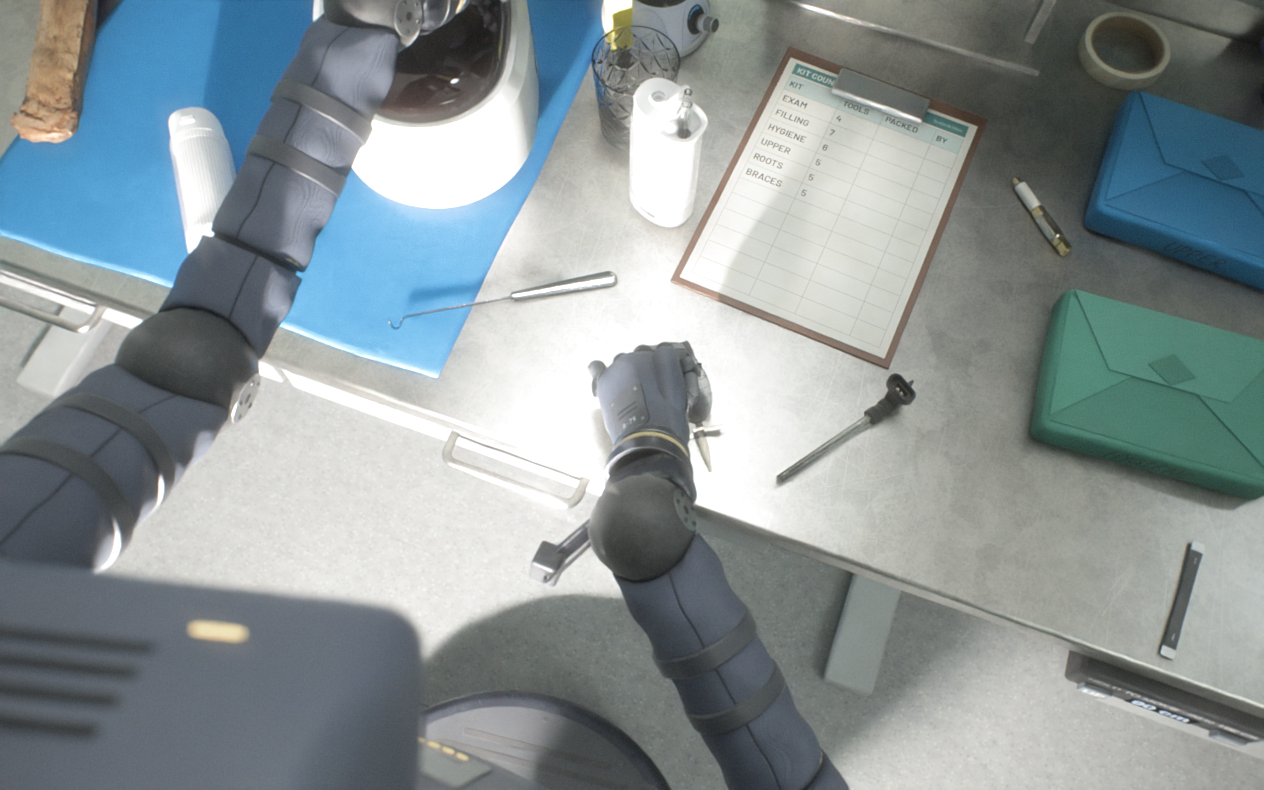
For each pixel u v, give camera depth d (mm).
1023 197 1064
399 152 938
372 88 783
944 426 975
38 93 1021
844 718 1743
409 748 265
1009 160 1093
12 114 1069
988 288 1033
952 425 976
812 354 999
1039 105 1121
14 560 543
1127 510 950
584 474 962
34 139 1014
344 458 1884
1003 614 910
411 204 1011
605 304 1011
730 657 704
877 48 1143
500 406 967
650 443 750
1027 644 1801
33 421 625
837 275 1028
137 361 710
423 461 1887
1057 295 1033
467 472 1043
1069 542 937
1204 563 934
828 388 986
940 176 1077
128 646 240
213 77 1094
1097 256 1052
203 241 750
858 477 953
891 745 1729
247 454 1880
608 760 1456
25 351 1941
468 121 931
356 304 1001
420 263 1020
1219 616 916
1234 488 940
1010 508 947
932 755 1725
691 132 932
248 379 744
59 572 264
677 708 1739
